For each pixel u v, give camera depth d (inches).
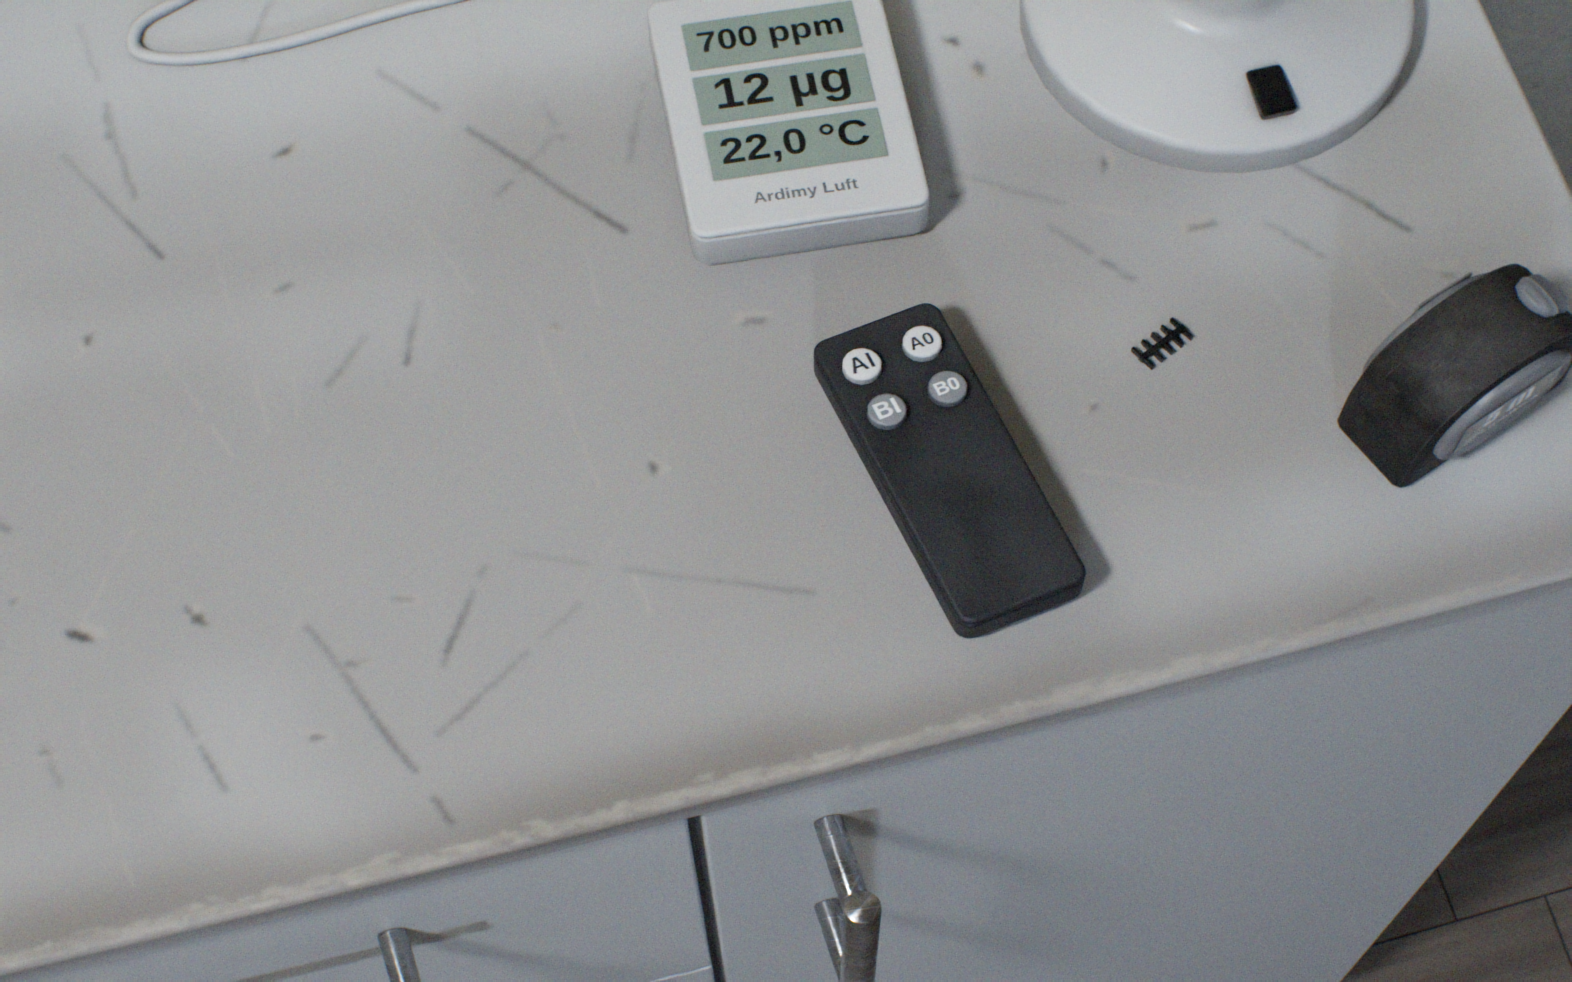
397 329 39.33
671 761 37.12
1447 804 50.57
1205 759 42.57
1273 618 37.79
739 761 37.12
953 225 39.87
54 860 36.63
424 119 40.50
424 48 40.92
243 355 39.20
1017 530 37.28
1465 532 38.22
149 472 38.58
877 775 38.54
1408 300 39.45
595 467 38.59
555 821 36.83
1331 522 38.27
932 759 38.52
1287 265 39.64
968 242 39.77
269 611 37.86
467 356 39.18
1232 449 38.65
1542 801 71.31
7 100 40.68
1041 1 40.36
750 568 38.06
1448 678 42.02
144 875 36.57
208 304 39.48
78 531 38.28
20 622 37.81
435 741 37.22
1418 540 38.18
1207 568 38.04
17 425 38.84
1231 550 38.13
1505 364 36.26
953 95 40.61
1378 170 40.18
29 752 37.16
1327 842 50.75
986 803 41.52
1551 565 38.04
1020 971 54.30
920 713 37.34
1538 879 70.58
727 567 38.07
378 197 40.06
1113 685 37.47
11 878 36.54
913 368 38.10
